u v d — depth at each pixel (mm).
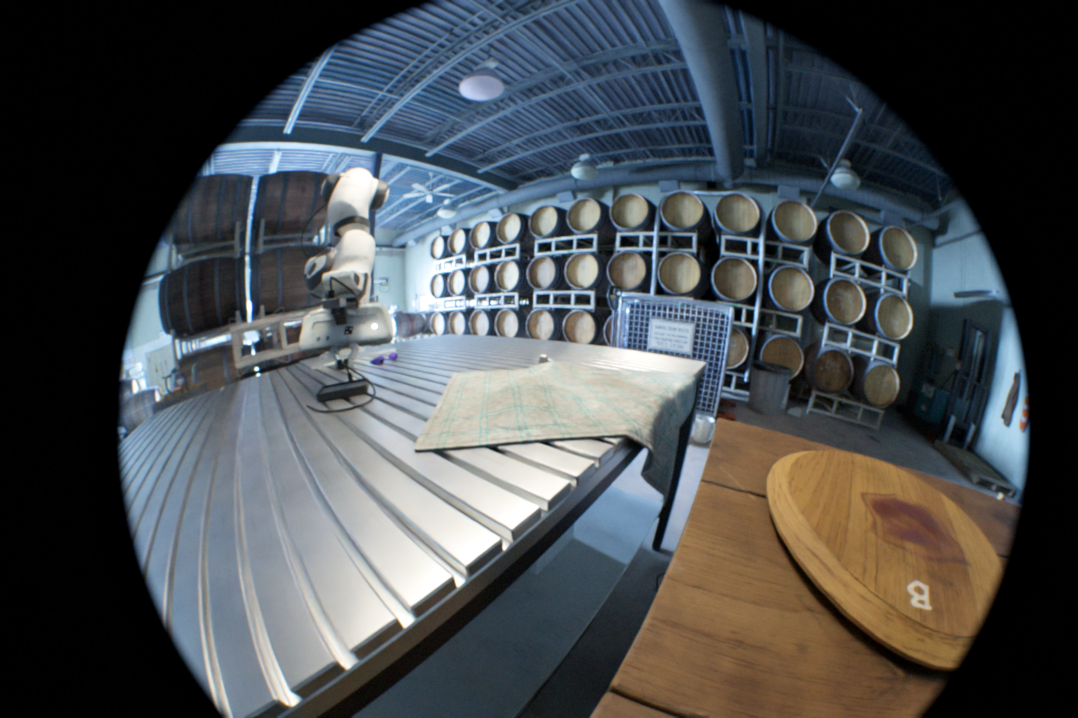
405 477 223
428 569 141
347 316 429
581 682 641
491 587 188
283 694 53
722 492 222
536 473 243
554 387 413
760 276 2817
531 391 382
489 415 344
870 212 2992
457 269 5172
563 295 4694
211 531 109
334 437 281
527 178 6513
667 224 3147
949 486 187
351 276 386
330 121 2094
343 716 81
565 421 342
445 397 415
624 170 4800
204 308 1056
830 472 205
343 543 158
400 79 1793
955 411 2052
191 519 106
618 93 2759
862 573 101
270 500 163
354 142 2802
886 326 2124
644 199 3123
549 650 556
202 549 92
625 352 929
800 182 3219
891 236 1659
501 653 537
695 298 3680
